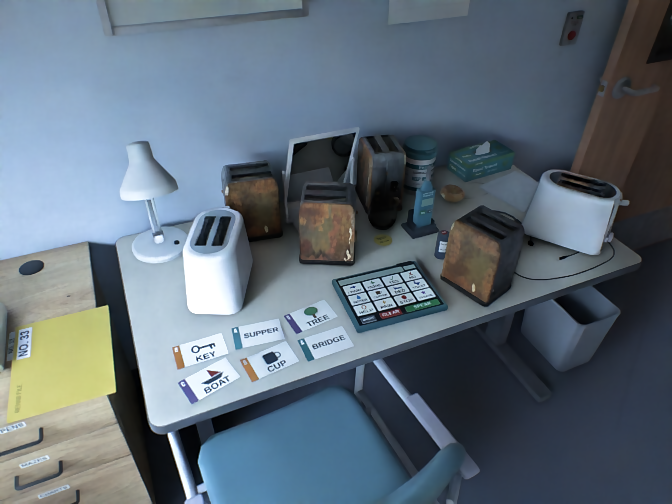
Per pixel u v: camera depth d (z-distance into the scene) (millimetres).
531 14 1860
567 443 1966
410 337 1376
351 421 1492
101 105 1451
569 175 1644
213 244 1397
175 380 1257
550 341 2208
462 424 2020
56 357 1298
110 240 1703
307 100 1697
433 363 2246
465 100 1965
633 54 1970
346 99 1754
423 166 1830
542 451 1939
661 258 2828
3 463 1287
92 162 1532
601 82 2043
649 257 2833
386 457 1409
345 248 1554
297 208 1804
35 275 1537
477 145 2056
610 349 2326
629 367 2250
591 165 2262
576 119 2278
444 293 1508
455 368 2228
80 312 1417
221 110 1599
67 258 1599
